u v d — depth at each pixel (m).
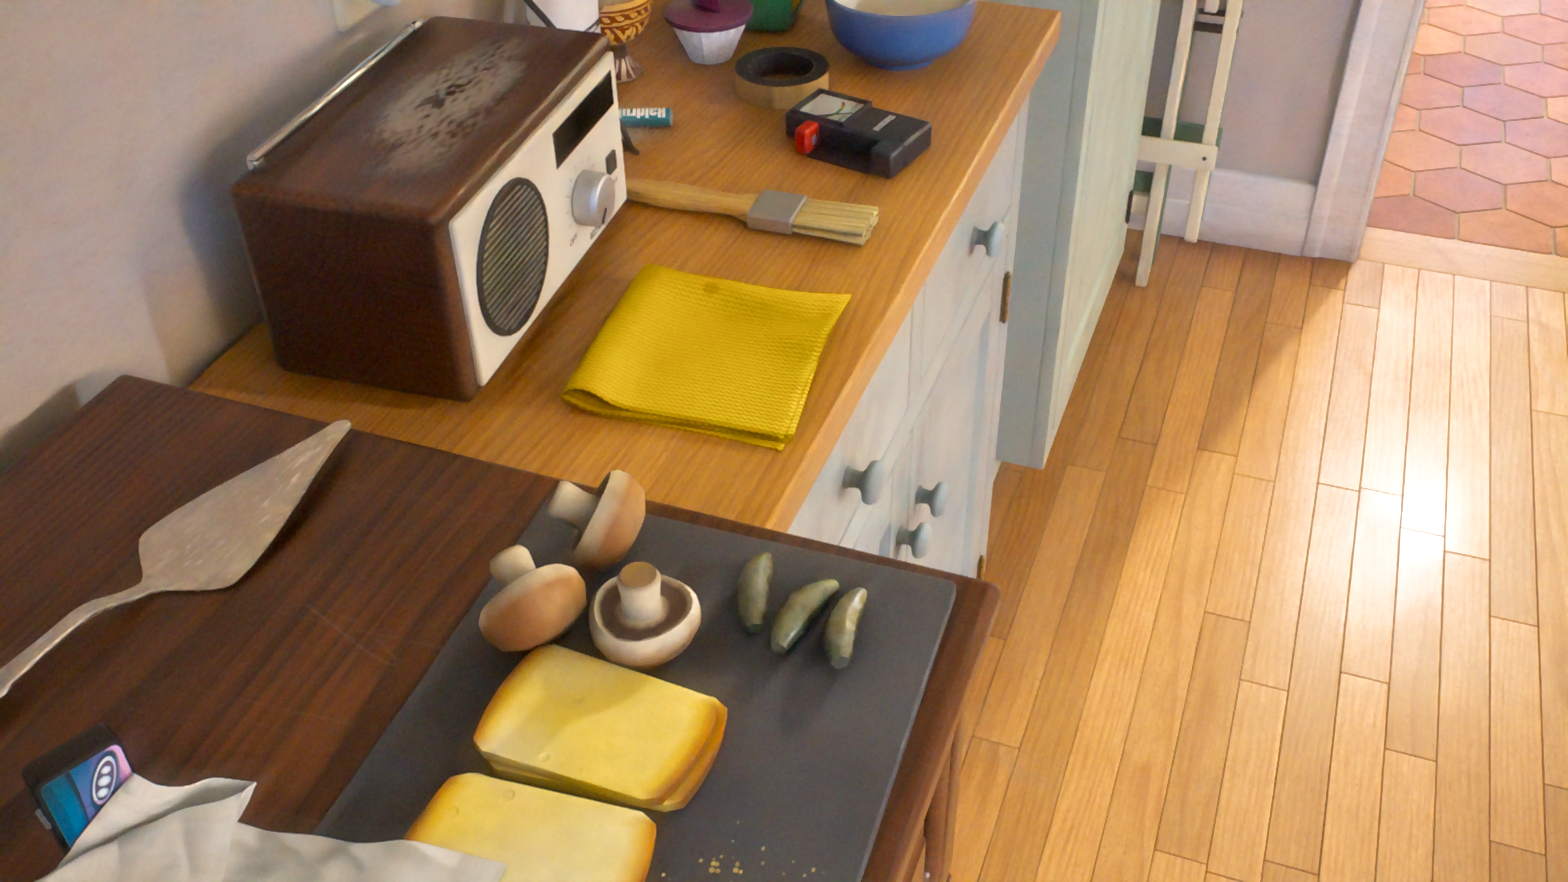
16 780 0.579
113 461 0.735
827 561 0.657
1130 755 1.705
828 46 1.254
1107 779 1.678
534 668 0.596
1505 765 1.682
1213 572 1.940
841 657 0.596
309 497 0.710
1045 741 1.723
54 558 0.680
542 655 0.601
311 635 0.638
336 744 0.590
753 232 1.014
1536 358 2.299
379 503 0.706
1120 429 2.190
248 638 0.637
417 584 0.661
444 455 0.733
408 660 0.625
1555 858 1.583
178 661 0.627
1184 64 2.279
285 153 0.830
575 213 0.932
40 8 0.738
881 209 1.035
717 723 0.578
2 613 0.652
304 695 0.611
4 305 0.755
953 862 1.596
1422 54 3.180
